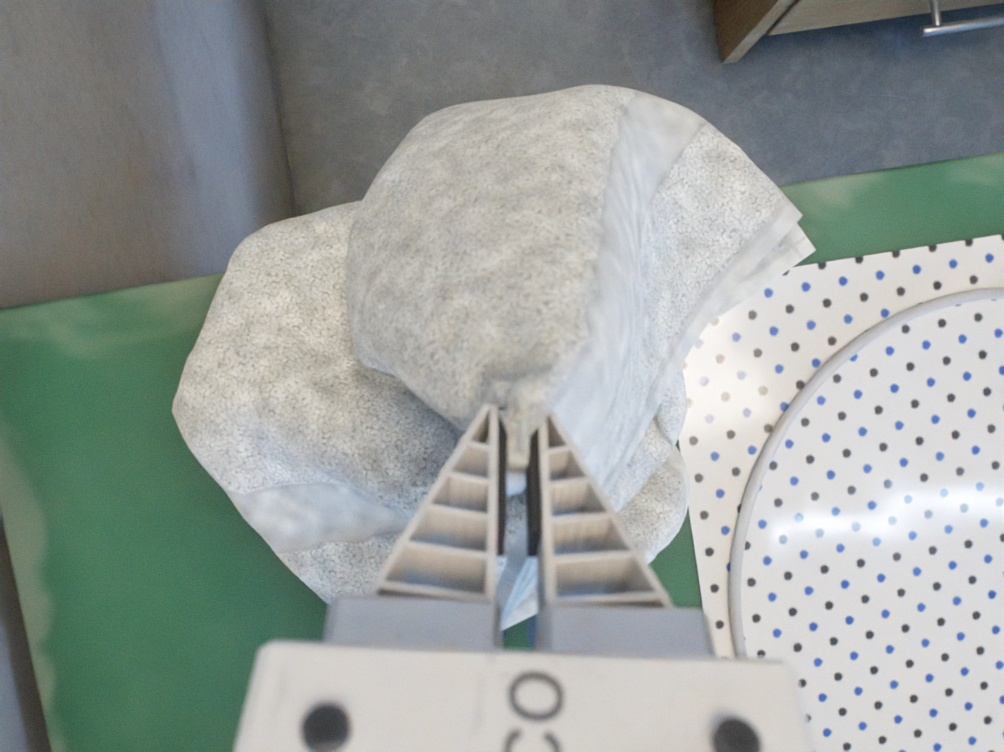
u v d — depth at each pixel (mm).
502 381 181
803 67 1130
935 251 343
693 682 111
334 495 318
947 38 1134
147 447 339
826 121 1136
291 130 1113
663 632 132
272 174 1004
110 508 340
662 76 1125
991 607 354
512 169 267
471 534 155
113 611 343
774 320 343
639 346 275
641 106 318
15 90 425
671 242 318
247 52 971
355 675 108
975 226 345
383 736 103
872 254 344
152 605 343
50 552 341
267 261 324
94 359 336
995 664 356
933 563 352
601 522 154
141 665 345
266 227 335
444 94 1117
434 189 282
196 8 785
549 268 212
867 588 352
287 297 319
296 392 297
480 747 103
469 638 129
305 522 322
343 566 323
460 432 297
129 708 346
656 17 1119
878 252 344
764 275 337
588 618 133
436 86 1116
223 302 316
